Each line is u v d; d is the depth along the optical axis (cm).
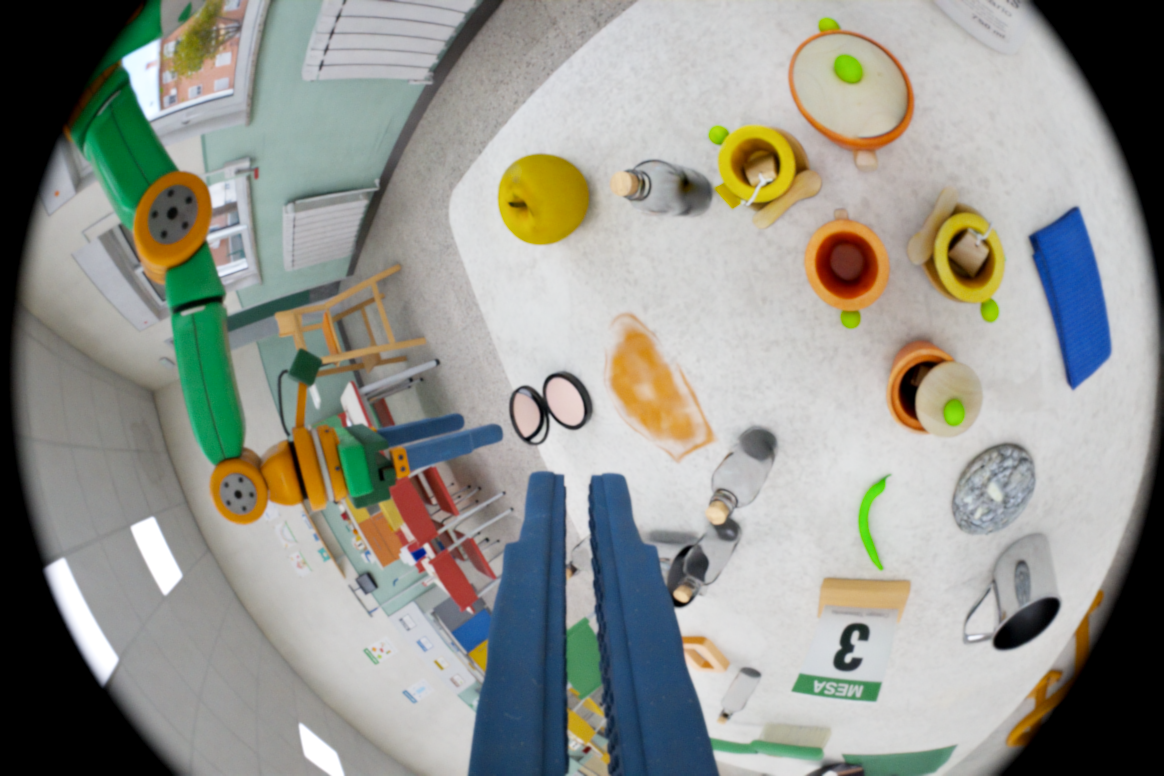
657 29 21.3
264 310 292.7
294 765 80.2
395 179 189.7
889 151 15.2
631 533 8.5
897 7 8.4
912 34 9.1
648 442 38.4
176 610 93.4
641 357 35.2
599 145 29.8
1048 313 9.4
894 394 17.4
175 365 204.7
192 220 12.4
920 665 19.7
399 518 199.3
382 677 310.3
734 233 25.3
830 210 19.8
